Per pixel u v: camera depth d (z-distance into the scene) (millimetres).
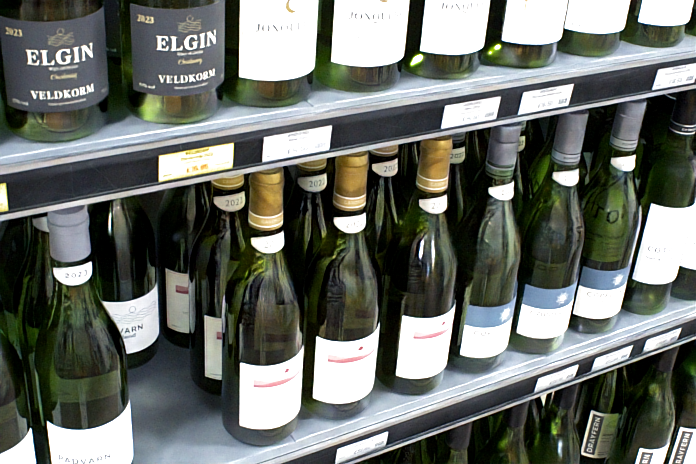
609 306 1175
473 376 1110
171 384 1063
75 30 685
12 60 690
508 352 1153
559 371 1153
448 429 1199
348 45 820
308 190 1005
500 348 1105
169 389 1055
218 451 978
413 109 845
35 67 688
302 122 792
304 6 770
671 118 1141
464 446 1202
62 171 705
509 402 1127
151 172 751
